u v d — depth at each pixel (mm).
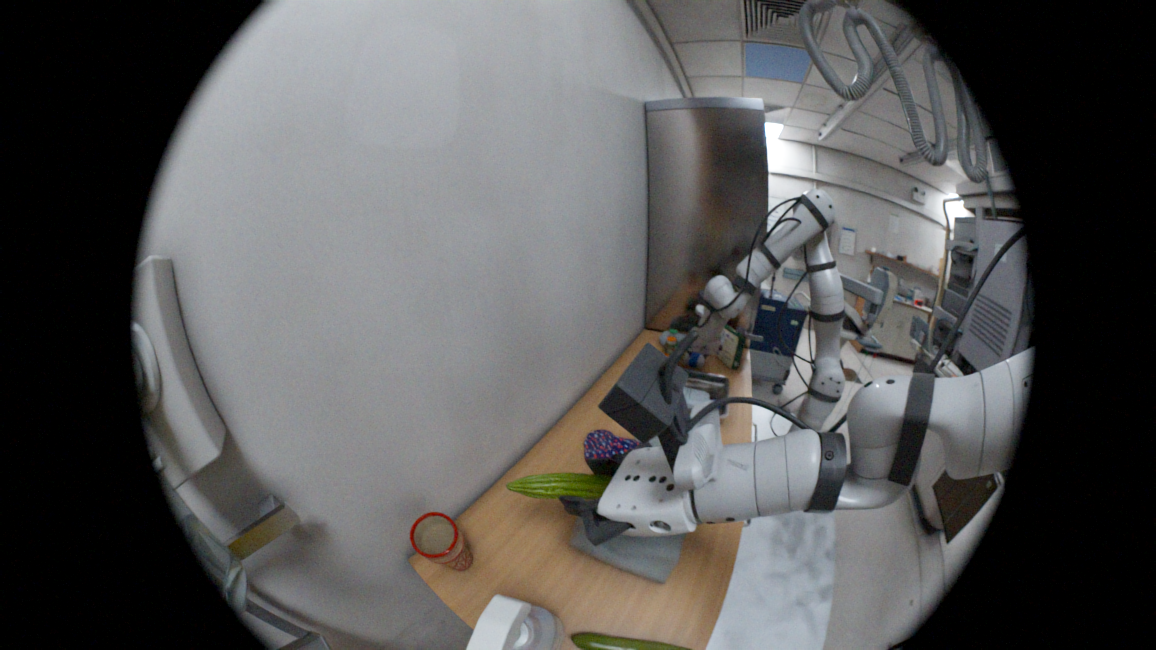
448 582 250
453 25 183
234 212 67
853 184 1994
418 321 306
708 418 191
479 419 428
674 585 258
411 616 236
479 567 290
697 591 238
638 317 1125
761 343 1873
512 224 422
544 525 385
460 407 388
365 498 229
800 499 116
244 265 94
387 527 253
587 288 690
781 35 617
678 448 179
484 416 439
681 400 187
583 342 722
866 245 2197
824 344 473
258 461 98
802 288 3050
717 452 182
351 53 100
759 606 218
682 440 175
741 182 779
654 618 208
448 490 371
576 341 687
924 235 1366
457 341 369
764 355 1883
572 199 558
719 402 198
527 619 127
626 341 1039
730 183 804
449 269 335
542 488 270
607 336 861
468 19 194
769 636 142
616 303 880
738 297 507
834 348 459
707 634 160
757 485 142
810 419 484
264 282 120
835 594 326
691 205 918
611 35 526
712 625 172
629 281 955
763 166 708
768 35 675
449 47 202
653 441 579
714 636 191
